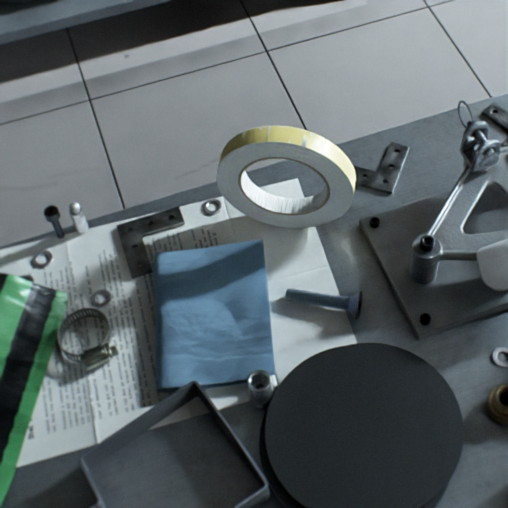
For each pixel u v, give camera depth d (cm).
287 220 83.2
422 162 89.0
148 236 83.6
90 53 227.8
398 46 229.0
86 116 214.8
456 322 77.1
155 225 83.9
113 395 74.0
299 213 82.2
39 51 228.3
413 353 75.1
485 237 77.8
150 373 75.2
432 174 88.0
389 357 74.7
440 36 231.2
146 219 84.3
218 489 69.3
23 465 70.5
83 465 67.8
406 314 77.8
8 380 74.4
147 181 202.8
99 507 66.4
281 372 75.2
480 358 76.0
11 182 202.7
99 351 74.7
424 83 221.1
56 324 77.7
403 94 218.8
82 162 206.2
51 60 226.3
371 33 232.0
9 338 75.7
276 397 72.5
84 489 69.3
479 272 80.0
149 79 222.2
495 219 83.5
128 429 70.1
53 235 83.8
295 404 72.2
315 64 225.2
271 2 239.3
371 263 81.8
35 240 83.4
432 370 74.2
